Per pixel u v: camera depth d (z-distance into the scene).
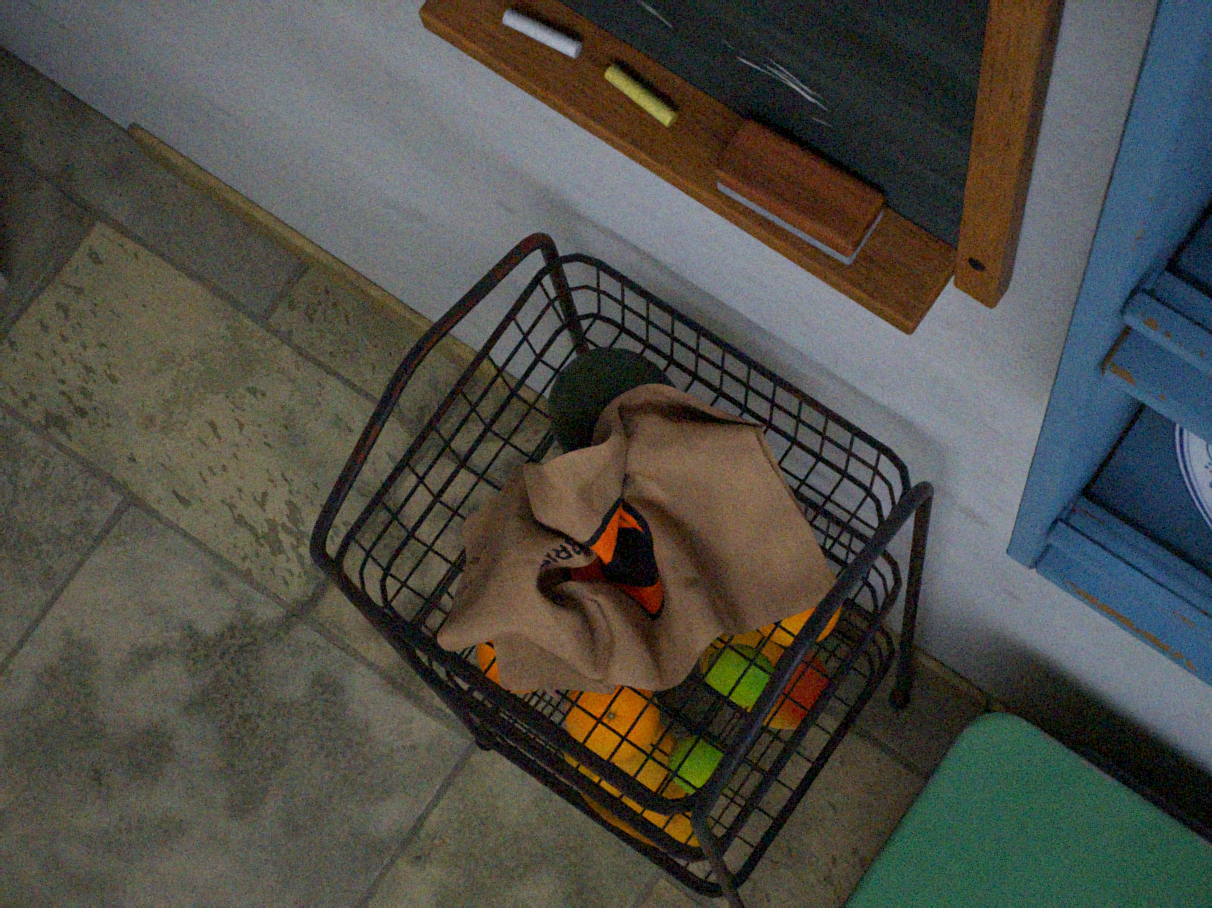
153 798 2.644
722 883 2.075
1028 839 2.064
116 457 2.744
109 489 2.736
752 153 1.381
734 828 2.025
